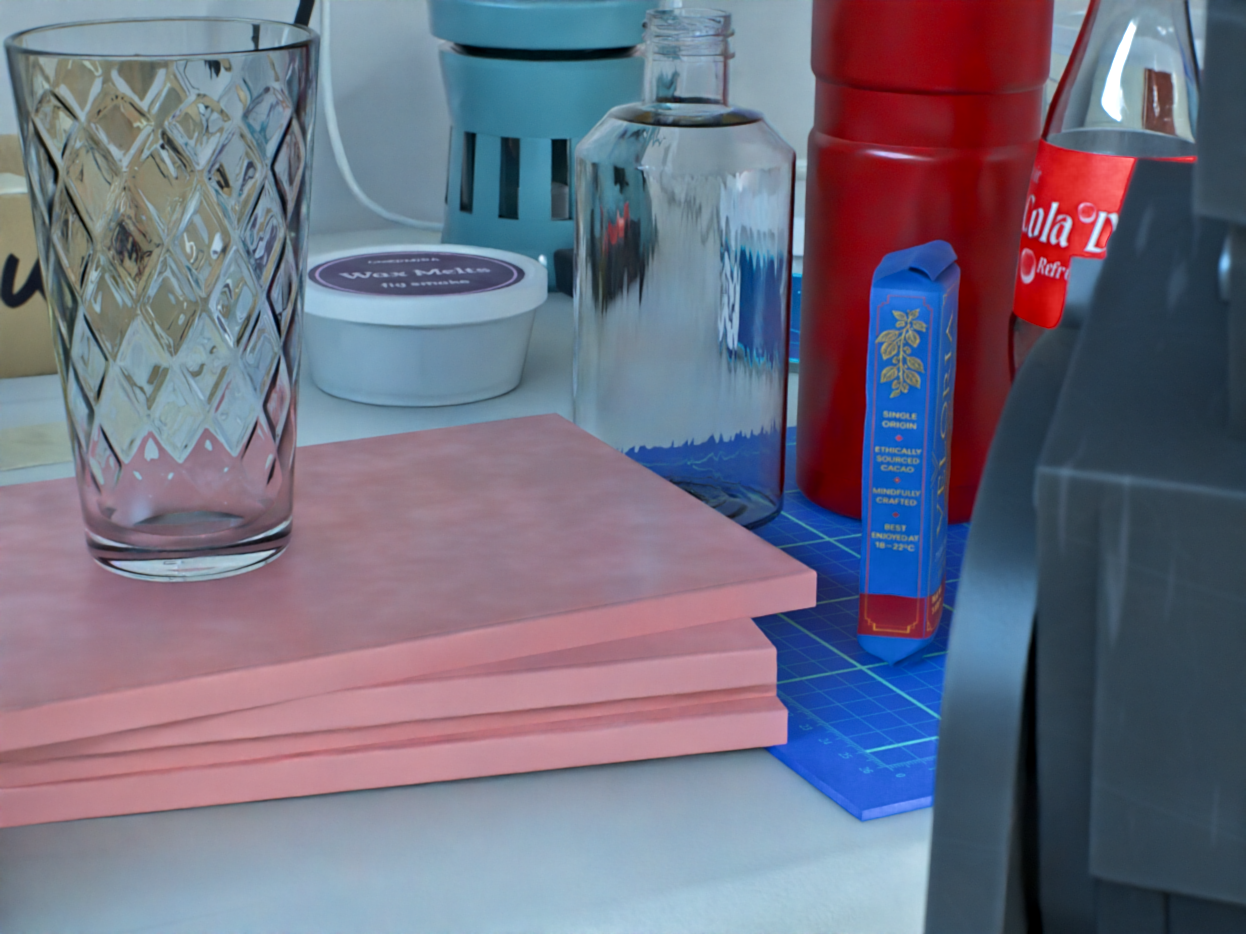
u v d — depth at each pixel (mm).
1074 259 269
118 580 629
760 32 1378
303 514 681
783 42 1387
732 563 643
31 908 535
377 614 606
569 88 1106
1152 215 237
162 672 569
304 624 599
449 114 1145
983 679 234
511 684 593
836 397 791
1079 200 686
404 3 1275
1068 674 227
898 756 615
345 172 1203
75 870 553
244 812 584
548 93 1106
